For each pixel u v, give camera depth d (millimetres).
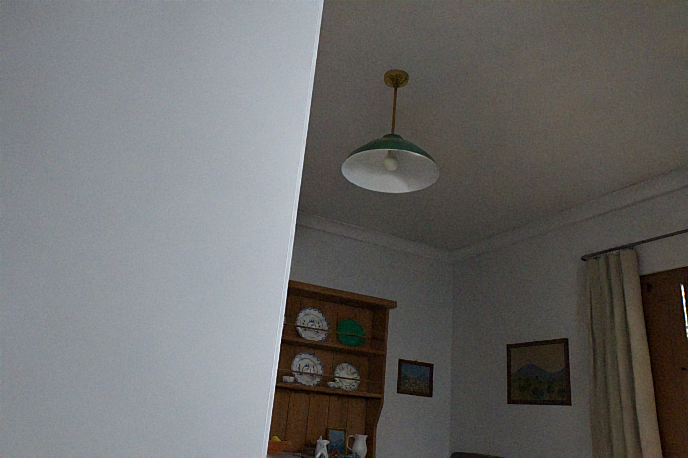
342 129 2732
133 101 499
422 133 2704
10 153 441
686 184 2786
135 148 488
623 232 3079
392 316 4072
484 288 4045
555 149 2731
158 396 444
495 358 3774
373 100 2462
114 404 428
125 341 443
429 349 4144
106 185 468
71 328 428
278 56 584
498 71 2185
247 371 481
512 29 1954
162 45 526
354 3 1903
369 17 1962
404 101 2449
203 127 523
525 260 3727
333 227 4020
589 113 2402
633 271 2856
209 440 452
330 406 3655
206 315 478
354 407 3731
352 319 3900
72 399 416
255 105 555
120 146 483
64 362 420
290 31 600
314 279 3863
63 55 481
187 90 526
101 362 431
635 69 2094
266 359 492
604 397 2836
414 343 4097
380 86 2355
